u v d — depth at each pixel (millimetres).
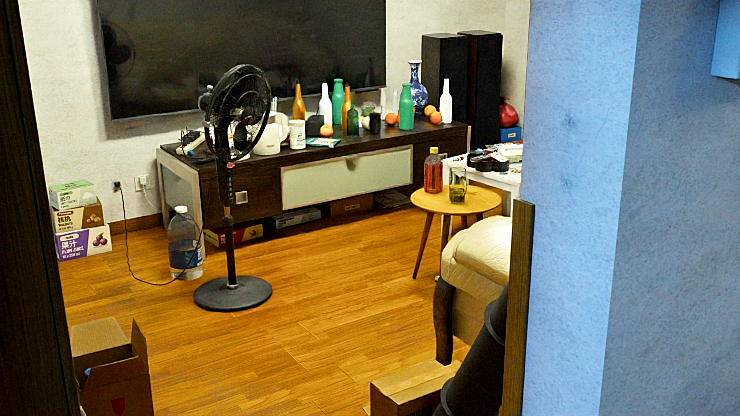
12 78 839
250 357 3164
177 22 4241
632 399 1752
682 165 1613
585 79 1551
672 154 1585
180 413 2796
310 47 4720
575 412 1757
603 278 1610
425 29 5264
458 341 3275
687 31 1504
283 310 3558
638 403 1770
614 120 1509
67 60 4083
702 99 1589
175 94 4345
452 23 5373
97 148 4292
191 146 4272
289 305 3606
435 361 2816
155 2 4148
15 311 909
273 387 2952
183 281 3866
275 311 3549
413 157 4667
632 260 1610
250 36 4492
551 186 1687
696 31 1518
